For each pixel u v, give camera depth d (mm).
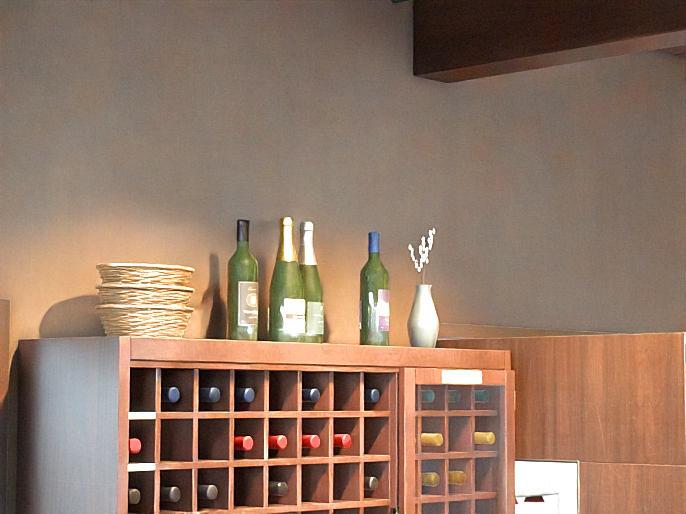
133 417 3449
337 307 4408
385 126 4592
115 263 3595
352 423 3987
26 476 3588
